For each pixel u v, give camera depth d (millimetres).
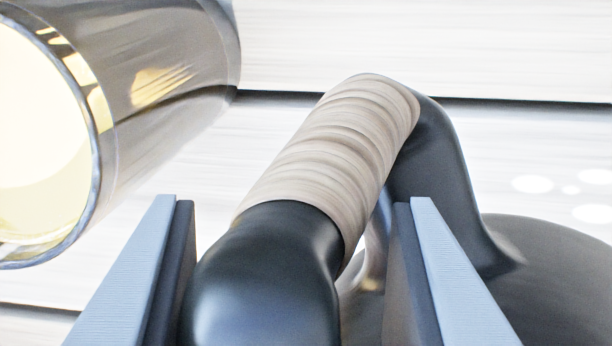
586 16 271
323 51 300
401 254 85
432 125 124
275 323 71
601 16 270
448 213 130
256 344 70
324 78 303
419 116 121
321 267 75
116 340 68
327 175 88
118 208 347
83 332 69
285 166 91
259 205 84
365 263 141
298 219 80
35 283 373
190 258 89
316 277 74
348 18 293
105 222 352
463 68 288
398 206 92
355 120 103
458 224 131
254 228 78
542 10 274
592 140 284
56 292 372
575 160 288
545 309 123
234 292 72
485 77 287
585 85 279
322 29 297
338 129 99
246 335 70
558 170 291
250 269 73
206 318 71
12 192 232
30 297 377
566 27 274
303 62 303
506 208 301
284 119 313
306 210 82
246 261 74
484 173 299
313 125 102
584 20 272
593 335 119
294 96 319
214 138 324
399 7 287
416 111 119
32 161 226
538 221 150
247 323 70
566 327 119
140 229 85
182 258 83
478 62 286
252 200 85
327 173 89
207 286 72
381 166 99
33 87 218
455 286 77
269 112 314
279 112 313
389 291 95
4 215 235
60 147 222
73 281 367
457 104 301
